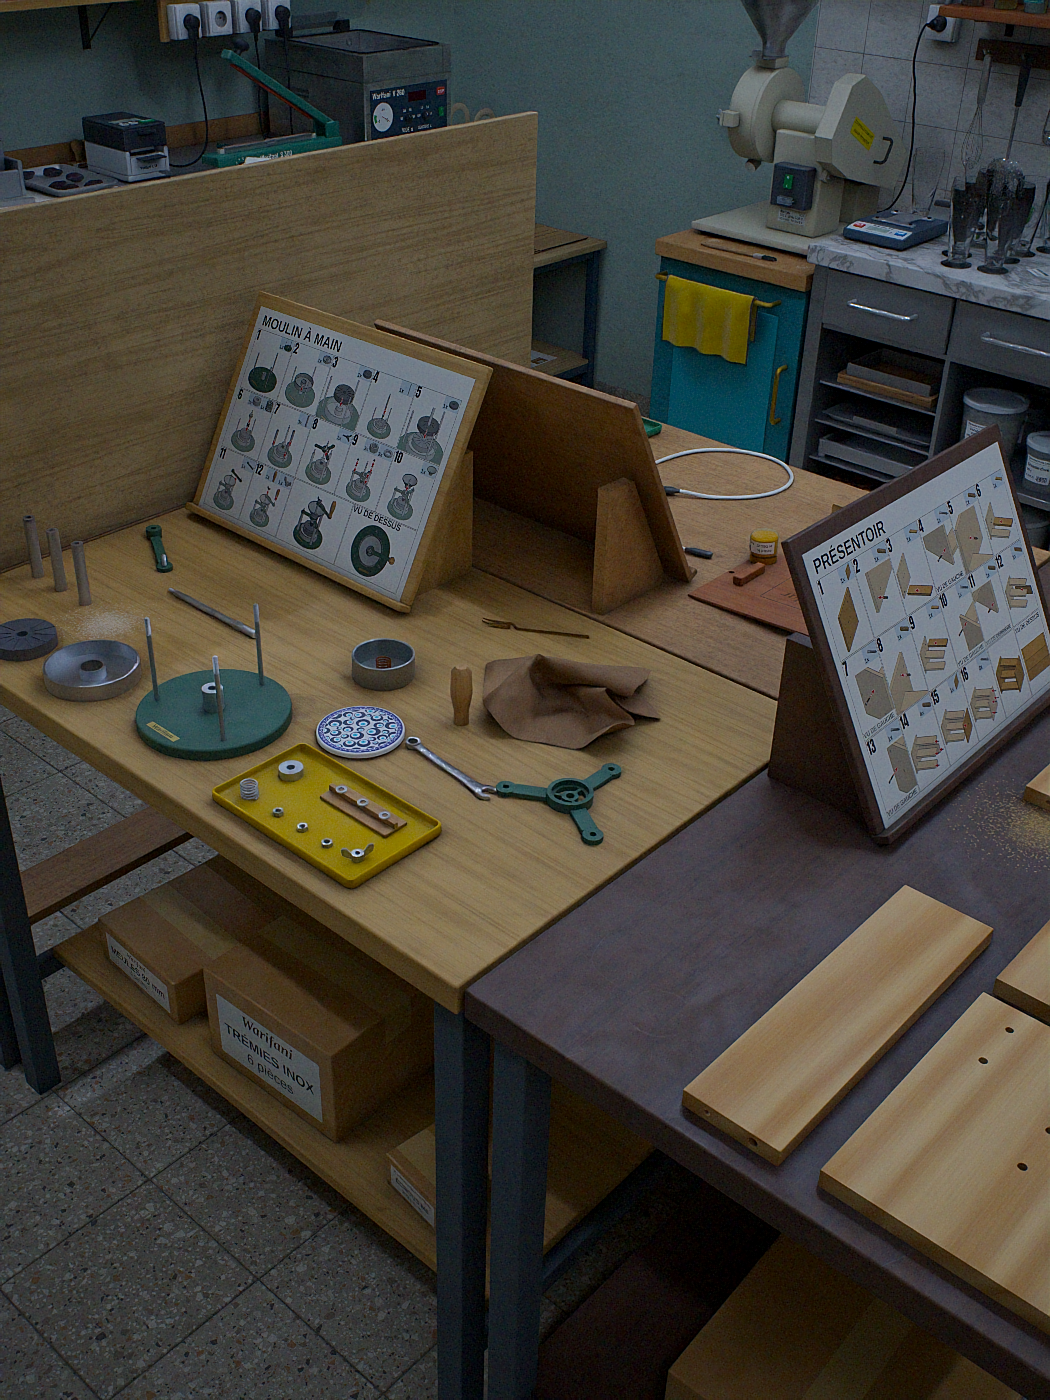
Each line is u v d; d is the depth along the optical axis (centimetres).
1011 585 171.2
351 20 446.0
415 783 158.2
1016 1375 102.4
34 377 190.6
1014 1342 102.7
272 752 162.5
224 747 160.6
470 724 168.4
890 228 345.2
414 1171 181.6
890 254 338.8
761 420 377.2
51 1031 227.9
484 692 174.2
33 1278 203.3
